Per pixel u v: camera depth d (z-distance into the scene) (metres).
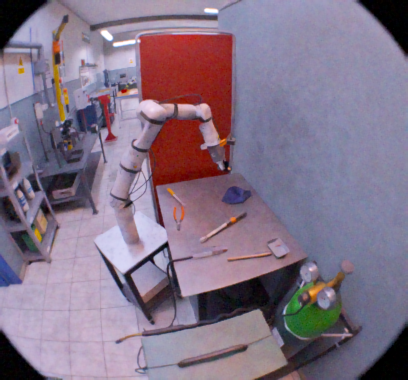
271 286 1.315
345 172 0.641
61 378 0.893
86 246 1.970
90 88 5.686
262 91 1.054
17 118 1.647
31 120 2.128
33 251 1.673
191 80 1.155
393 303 0.416
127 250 1.068
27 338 1.001
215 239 1.009
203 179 1.453
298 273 1.001
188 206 1.218
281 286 1.039
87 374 0.918
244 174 1.495
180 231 1.056
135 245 1.099
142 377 0.984
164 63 1.056
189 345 0.643
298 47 0.688
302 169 0.884
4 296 1.256
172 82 1.132
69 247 1.937
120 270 0.958
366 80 0.449
